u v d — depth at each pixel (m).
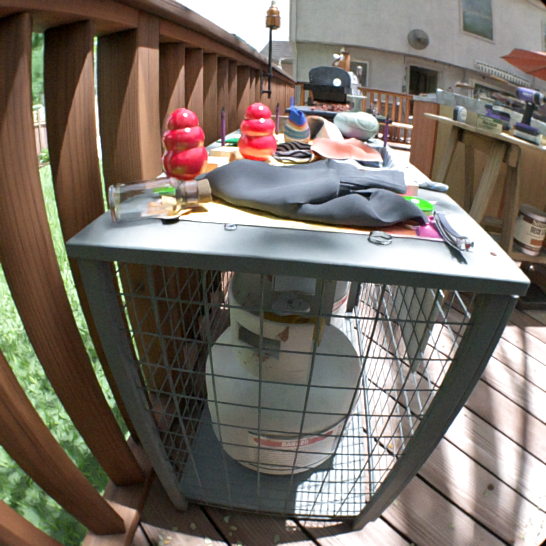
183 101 0.715
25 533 0.244
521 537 0.453
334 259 0.272
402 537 0.575
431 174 1.710
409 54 6.909
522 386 0.925
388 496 0.487
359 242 0.301
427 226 0.341
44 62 0.321
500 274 0.256
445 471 0.705
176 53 0.649
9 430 0.292
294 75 7.920
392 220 0.315
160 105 0.700
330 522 0.623
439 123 1.558
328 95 3.772
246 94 1.465
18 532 0.230
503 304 0.274
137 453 0.694
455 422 0.846
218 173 0.372
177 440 0.826
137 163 0.557
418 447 0.398
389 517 0.616
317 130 0.883
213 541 0.579
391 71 7.494
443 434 0.386
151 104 0.548
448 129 1.563
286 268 0.277
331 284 0.631
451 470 0.704
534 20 5.124
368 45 6.909
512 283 0.251
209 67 0.908
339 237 0.309
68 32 0.313
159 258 0.289
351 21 6.643
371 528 0.596
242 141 0.542
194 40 0.682
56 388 0.431
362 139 0.881
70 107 0.370
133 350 0.600
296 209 0.332
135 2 0.377
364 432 0.870
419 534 0.558
